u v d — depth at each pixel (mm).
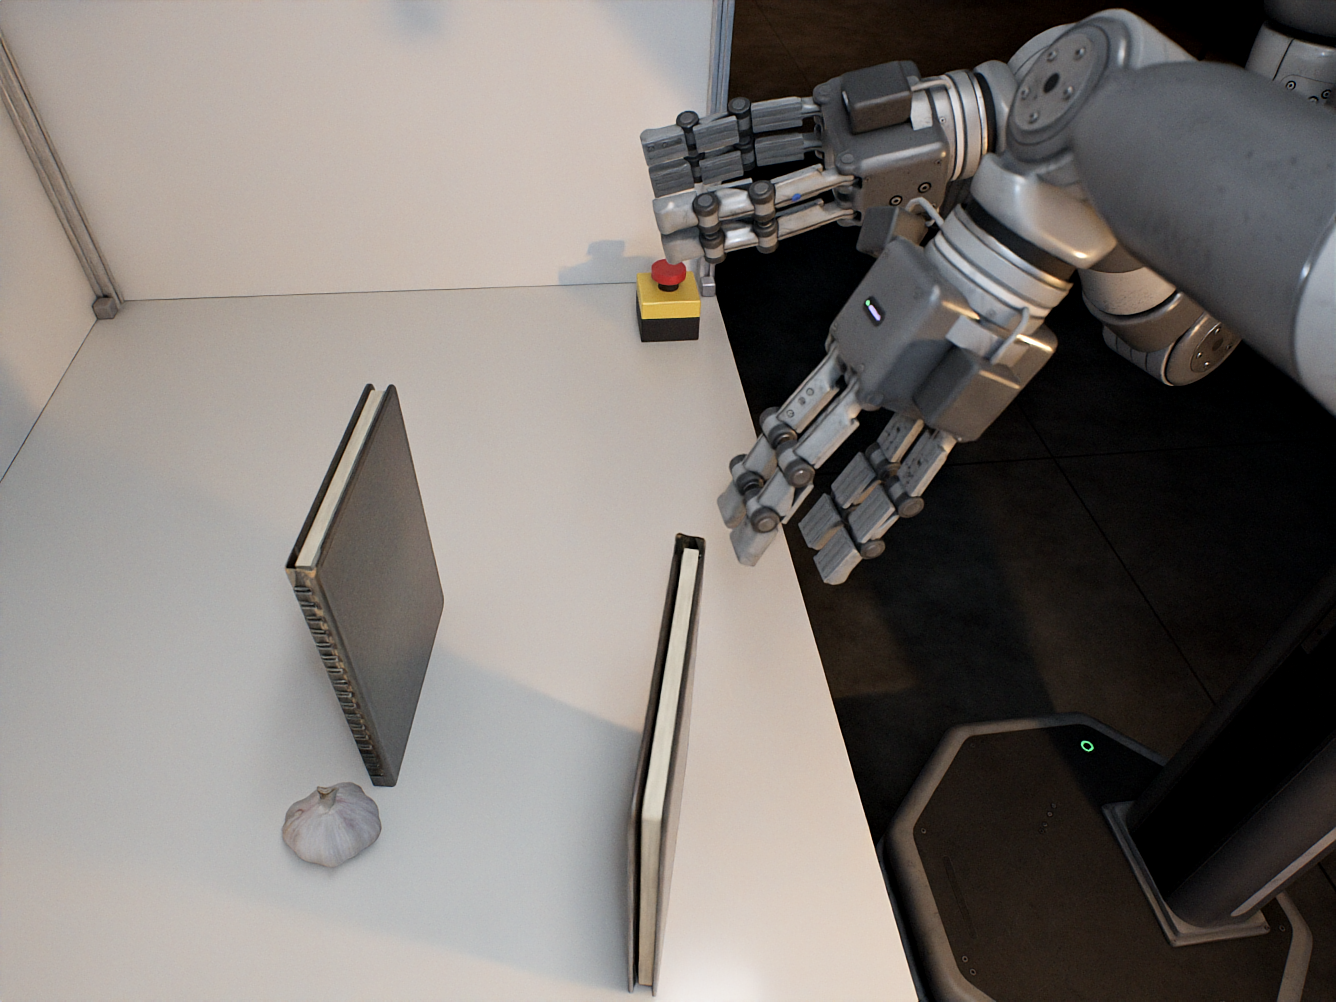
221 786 646
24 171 929
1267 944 1089
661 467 902
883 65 531
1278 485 2069
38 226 948
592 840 626
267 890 595
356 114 966
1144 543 1924
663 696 437
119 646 729
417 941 575
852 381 427
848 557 501
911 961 1141
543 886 602
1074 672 1680
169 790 643
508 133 998
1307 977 1309
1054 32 539
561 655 736
